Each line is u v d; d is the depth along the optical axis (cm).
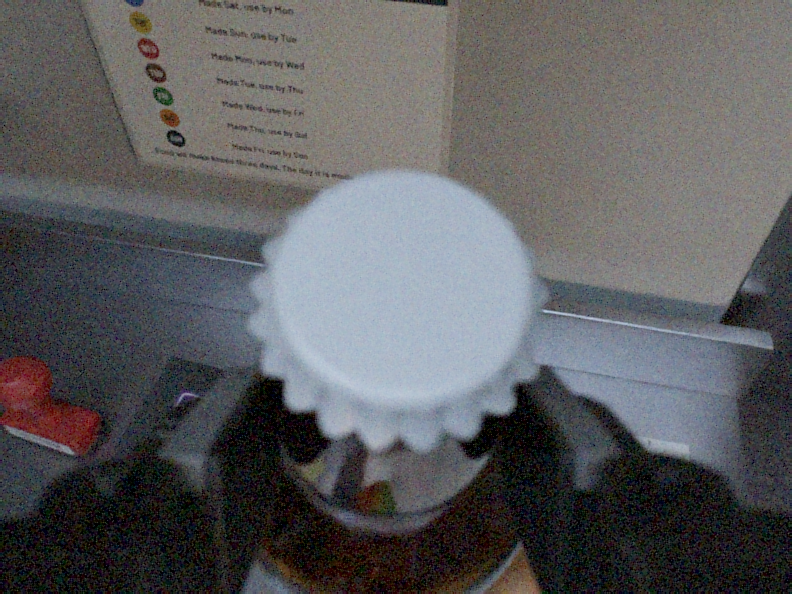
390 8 34.1
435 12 33.8
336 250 6.7
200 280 49.9
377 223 6.8
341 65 37.2
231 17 36.4
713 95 34.2
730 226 40.2
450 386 6.2
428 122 38.9
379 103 38.6
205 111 41.7
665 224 41.1
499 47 34.8
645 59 33.6
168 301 52.7
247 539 8.5
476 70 36.0
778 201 38.1
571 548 7.3
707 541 5.2
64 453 43.9
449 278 6.6
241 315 51.8
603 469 6.5
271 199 46.7
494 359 6.3
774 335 46.0
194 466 7.0
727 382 45.9
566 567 7.4
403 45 35.5
